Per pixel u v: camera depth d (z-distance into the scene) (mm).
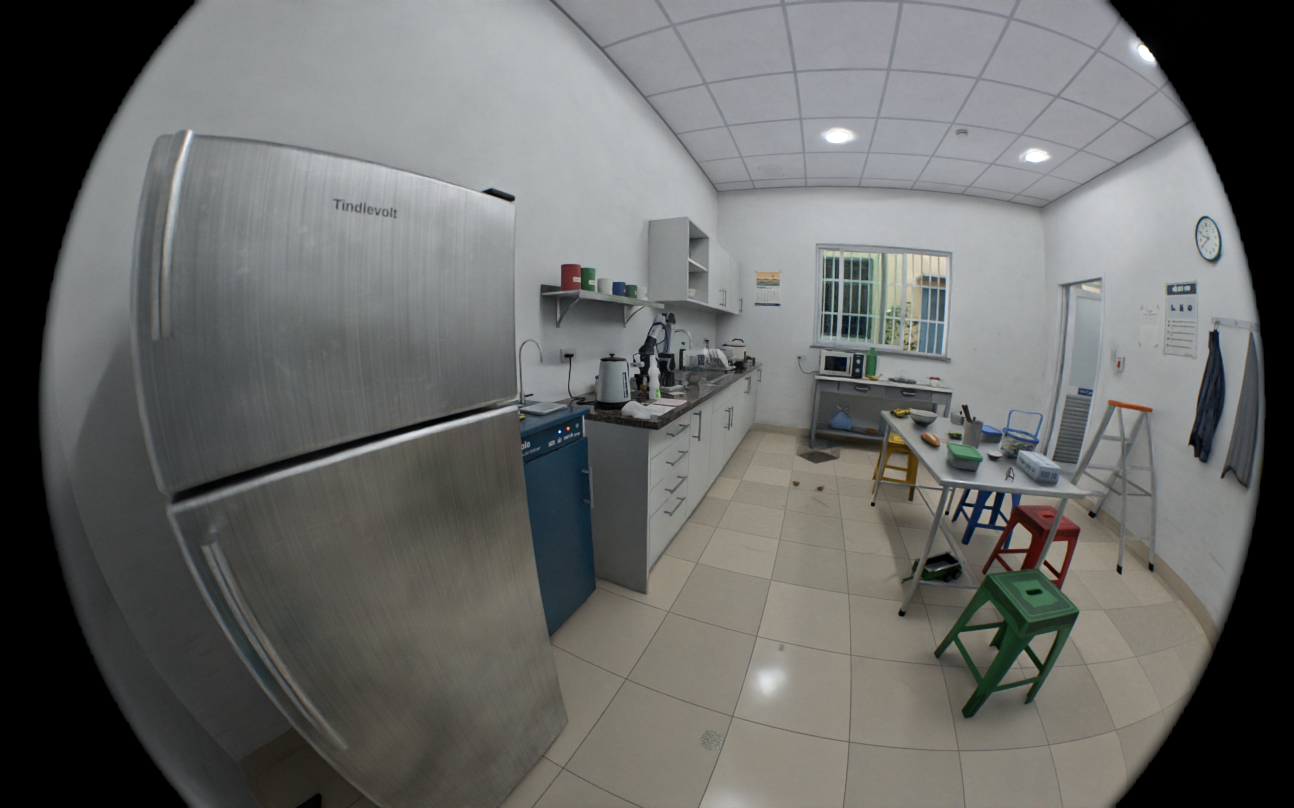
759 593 1515
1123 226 1118
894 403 3503
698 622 1351
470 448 528
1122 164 896
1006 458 1209
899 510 2183
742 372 2990
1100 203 1321
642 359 1919
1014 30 603
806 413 3976
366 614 354
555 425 1117
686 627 1324
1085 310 2037
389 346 386
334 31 434
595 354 1958
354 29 480
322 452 329
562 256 1592
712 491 2631
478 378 531
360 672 328
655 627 1325
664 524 1636
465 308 489
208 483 204
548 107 1295
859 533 1954
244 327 220
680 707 946
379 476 386
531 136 1255
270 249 228
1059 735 408
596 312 1918
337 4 386
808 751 734
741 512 2305
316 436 307
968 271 2850
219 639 394
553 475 1147
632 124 1967
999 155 1751
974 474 1078
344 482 340
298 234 253
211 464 194
